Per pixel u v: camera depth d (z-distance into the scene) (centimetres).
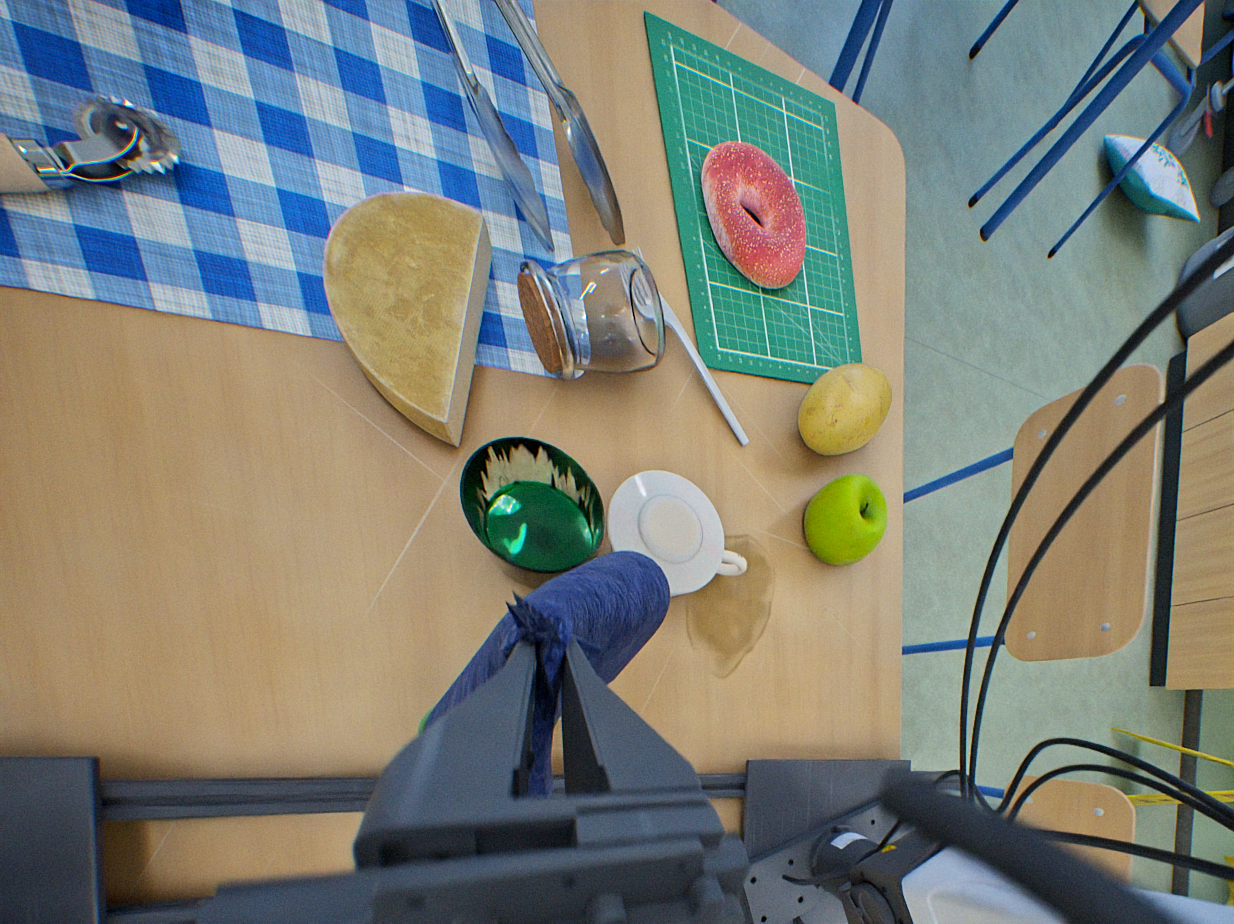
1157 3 105.3
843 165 40.1
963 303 145.0
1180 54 112.0
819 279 39.7
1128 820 57.8
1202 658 195.7
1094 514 57.6
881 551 45.6
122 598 23.5
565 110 29.5
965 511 153.0
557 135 30.4
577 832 7.7
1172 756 234.9
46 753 22.8
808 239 38.9
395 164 26.8
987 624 162.7
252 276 24.6
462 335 26.6
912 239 134.0
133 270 22.7
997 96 144.2
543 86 28.9
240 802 24.9
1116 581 56.2
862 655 45.6
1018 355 158.4
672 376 35.0
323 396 26.3
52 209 21.5
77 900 22.0
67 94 21.4
